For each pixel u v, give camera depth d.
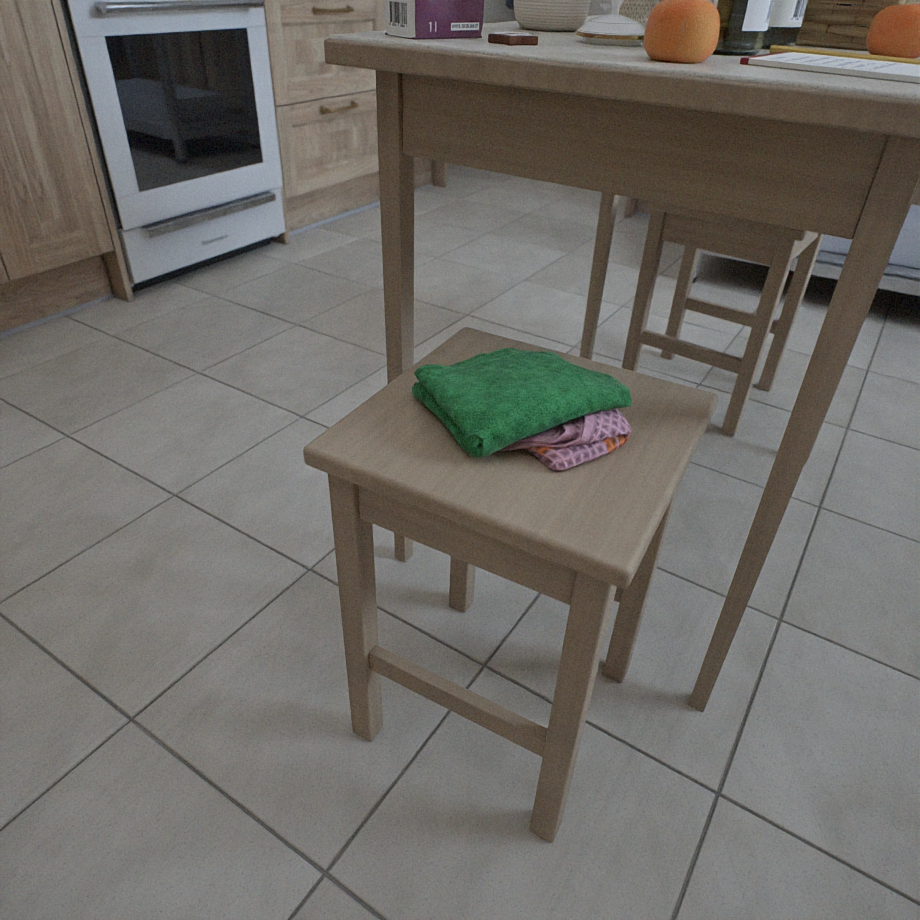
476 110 0.707
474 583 1.056
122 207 1.832
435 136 0.747
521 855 0.776
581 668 0.611
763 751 0.889
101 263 1.927
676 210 1.334
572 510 0.565
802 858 0.782
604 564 0.518
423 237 2.511
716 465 1.404
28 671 0.953
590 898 0.742
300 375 1.653
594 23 0.710
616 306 2.051
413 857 0.770
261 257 2.293
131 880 0.742
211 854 0.766
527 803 0.824
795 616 1.079
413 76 0.728
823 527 1.255
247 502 1.263
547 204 2.915
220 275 2.153
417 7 0.680
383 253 0.857
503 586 1.112
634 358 1.552
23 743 0.866
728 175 0.607
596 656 0.603
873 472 1.401
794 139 0.567
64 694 0.925
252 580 1.106
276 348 1.763
